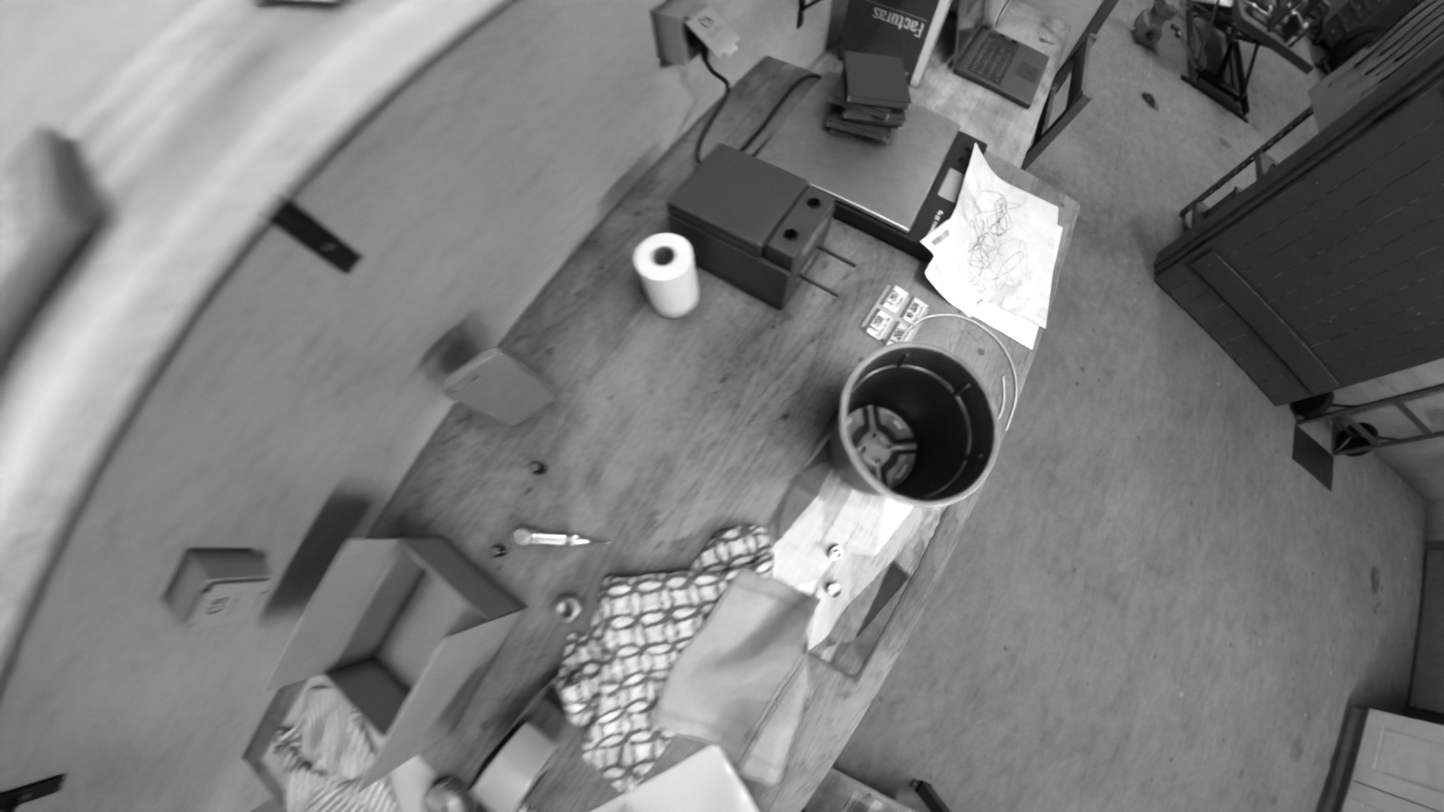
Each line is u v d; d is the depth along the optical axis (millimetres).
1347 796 855
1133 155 1869
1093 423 1452
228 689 374
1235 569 1261
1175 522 1330
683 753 444
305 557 434
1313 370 1208
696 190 514
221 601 297
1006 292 604
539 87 415
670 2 478
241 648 379
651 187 670
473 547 516
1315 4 2375
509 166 447
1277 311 1233
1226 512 1328
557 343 594
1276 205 1035
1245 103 2018
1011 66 962
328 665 388
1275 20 1514
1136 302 1601
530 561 511
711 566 495
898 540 509
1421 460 1174
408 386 483
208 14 133
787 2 717
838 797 989
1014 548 1336
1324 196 891
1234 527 1309
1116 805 1053
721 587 469
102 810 233
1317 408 1300
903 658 1251
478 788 327
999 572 1316
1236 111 2027
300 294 309
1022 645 1243
